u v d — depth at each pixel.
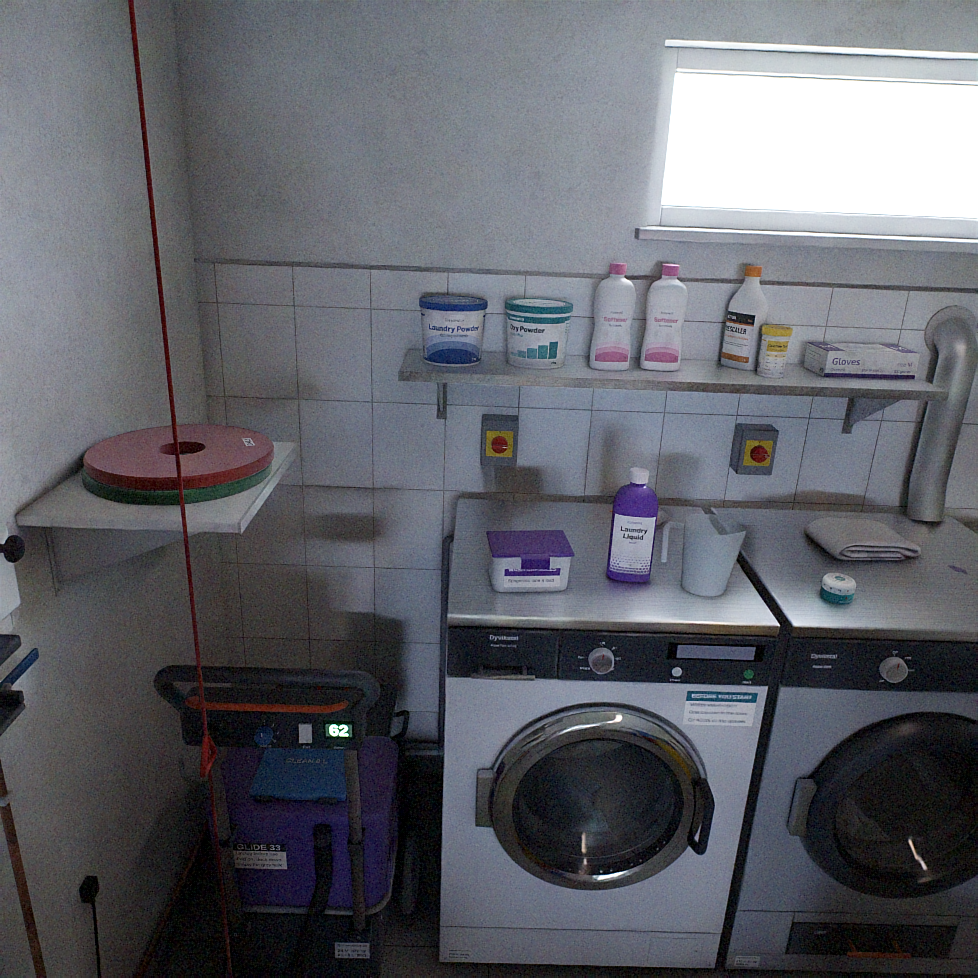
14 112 1.261
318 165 1.996
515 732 1.745
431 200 2.026
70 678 1.501
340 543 2.350
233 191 2.016
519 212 2.036
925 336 2.137
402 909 2.066
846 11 1.883
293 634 2.456
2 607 1.016
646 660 1.669
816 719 1.729
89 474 1.393
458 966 2.004
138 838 1.841
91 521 1.302
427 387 2.188
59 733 1.467
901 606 1.739
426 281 2.089
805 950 1.964
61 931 1.500
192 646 2.156
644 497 1.719
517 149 1.985
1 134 1.229
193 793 2.204
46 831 1.433
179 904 2.107
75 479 1.456
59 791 1.475
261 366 2.166
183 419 2.032
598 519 2.135
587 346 2.150
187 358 2.045
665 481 2.286
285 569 2.379
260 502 1.419
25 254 1.305
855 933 1.945
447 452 2.253
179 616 2.052
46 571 1.403
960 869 1.823
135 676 1.793
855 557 1.951
